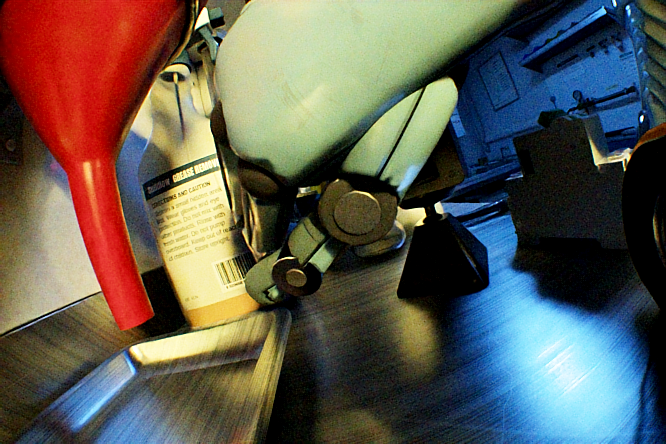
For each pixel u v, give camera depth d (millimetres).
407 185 70
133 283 74
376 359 93
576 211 101
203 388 92
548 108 1445
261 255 112
